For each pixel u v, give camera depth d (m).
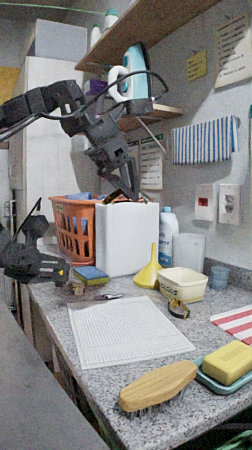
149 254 0.946
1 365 0.416
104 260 0.892
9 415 0.308
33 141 1.465
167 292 0.715
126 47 1.111
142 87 0.904
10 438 0.270
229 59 0.742
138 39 1.036
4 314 0.606
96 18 1.604
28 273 0.567
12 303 2.456
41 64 1.425
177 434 0.288
